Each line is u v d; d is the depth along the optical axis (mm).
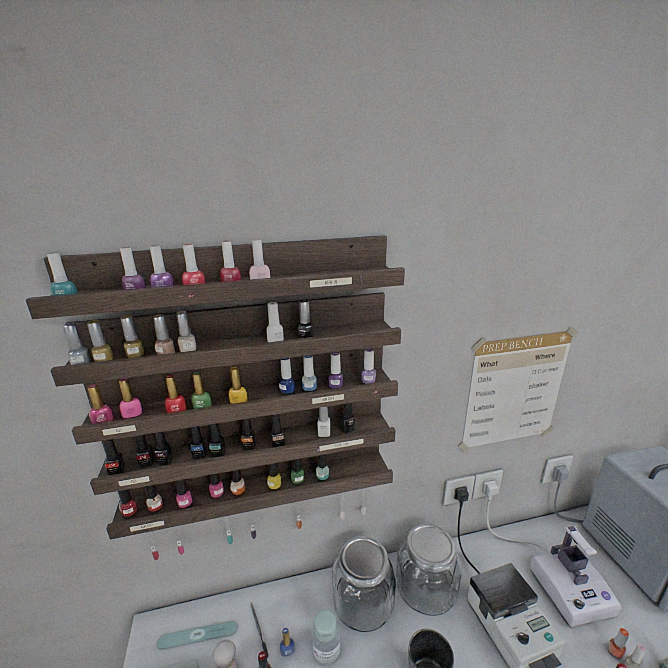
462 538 1121
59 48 524
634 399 1086
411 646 812
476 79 663
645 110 758
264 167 639
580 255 855
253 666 845
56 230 605
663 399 1116
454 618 926
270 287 617
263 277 635
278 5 561
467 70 654
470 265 800
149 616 944
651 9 686
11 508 771
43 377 687
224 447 761
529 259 828
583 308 915
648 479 960
